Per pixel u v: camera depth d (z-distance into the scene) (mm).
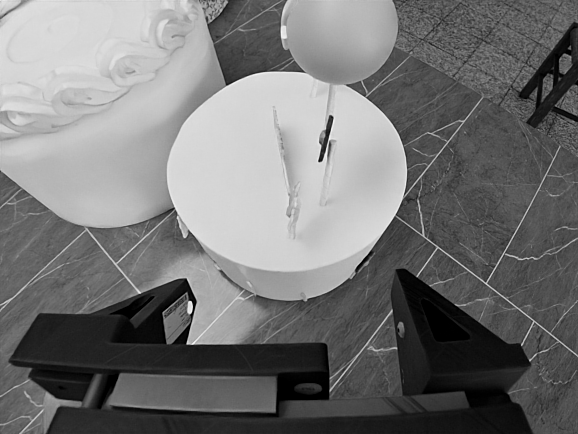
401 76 358
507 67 1436
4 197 302
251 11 418
